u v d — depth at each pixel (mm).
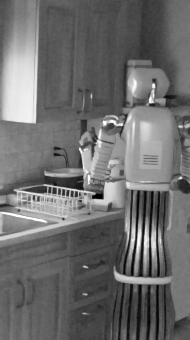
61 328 4378
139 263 4000
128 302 4021
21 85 4472
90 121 5257
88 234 4485
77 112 4723
